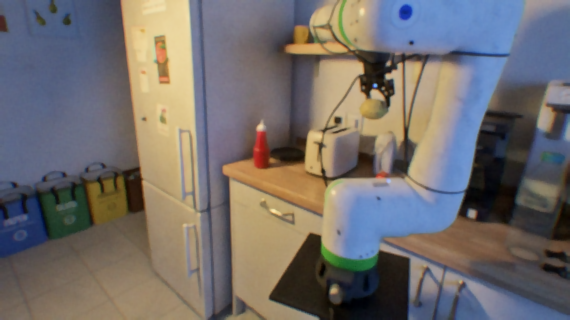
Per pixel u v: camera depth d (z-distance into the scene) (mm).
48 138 2350
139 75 1509
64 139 2432
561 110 812
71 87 2394
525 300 722
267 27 1459
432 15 462
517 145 1092
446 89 567
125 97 2721
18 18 2077
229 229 1554
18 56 2118
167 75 1323
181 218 1512
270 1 1439
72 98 2415
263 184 1215
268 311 1434
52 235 2262
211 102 1303
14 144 2202
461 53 518
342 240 644
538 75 1016
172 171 1477
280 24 1523
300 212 1163
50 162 2393
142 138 1634
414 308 921
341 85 1519
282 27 1538
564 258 769
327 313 622
